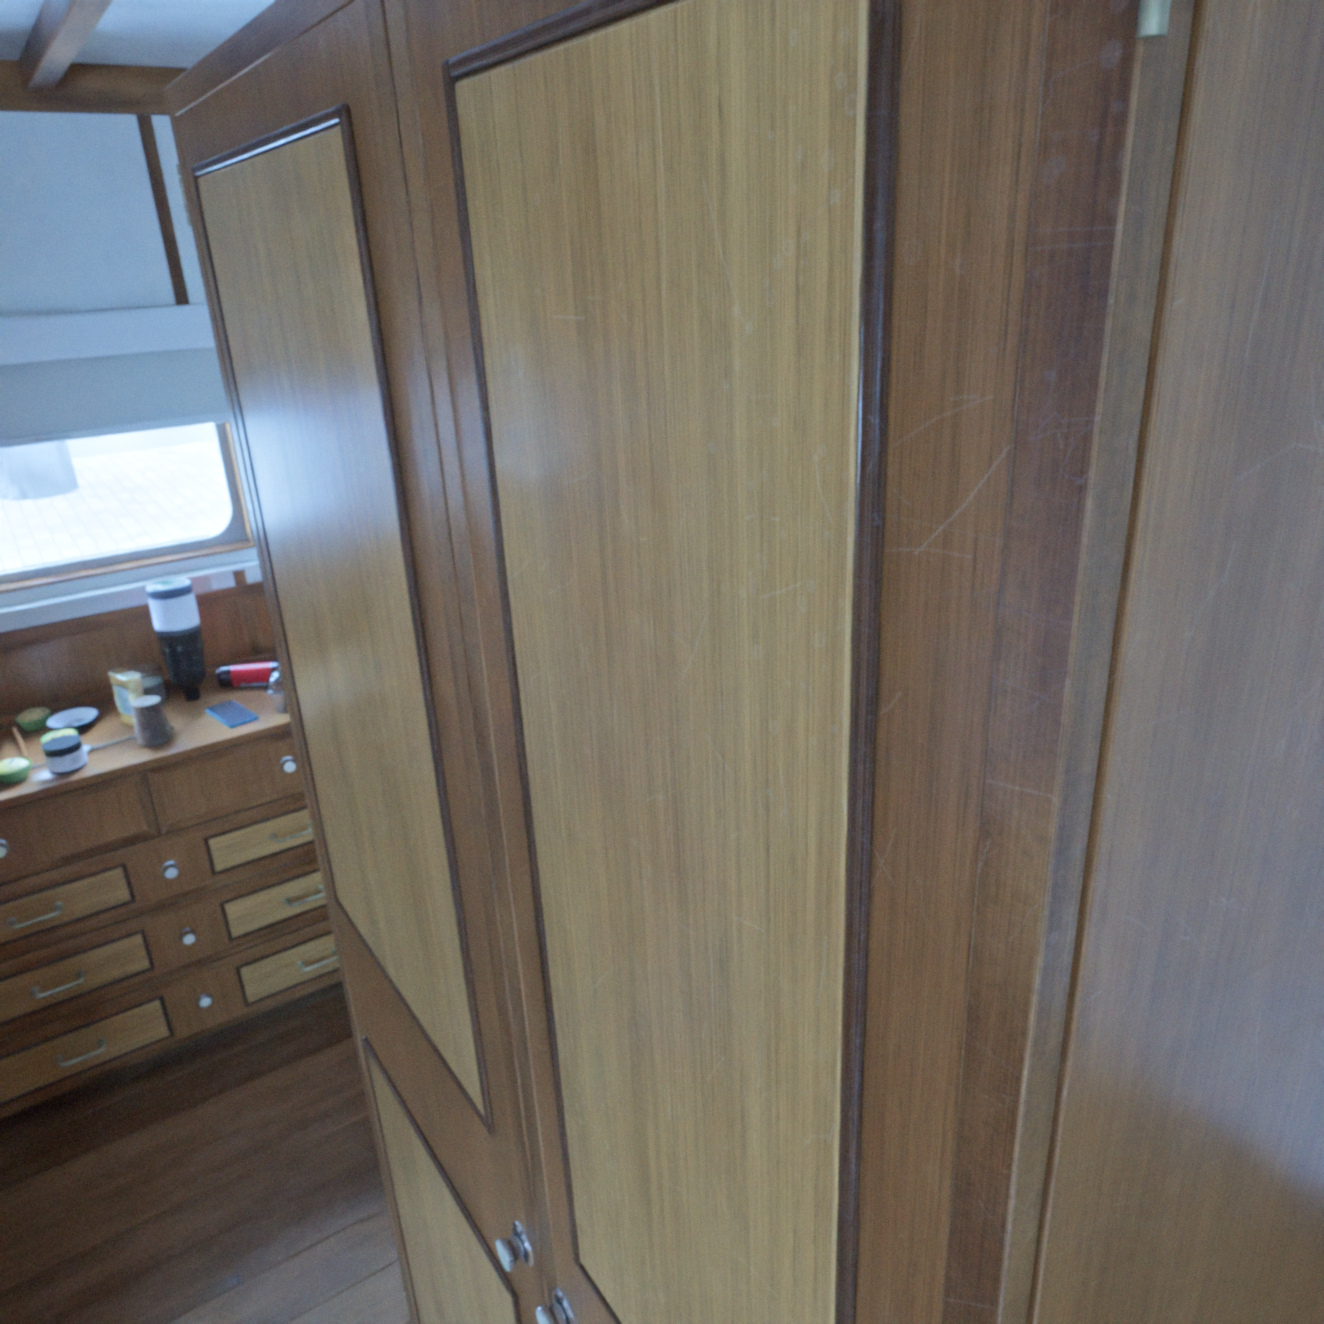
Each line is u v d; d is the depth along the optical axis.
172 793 2.333
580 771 0.539
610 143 0.379
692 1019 0.501
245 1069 2.542
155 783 2.304
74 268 2.319
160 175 2.356
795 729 0.373
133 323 2.375
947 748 0.317
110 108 2.256
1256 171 0.249
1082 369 0.247
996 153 0.253
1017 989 0.316
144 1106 2.444
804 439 0.331
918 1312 0.407
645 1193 0.611
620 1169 0.636
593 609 0.482
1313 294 0.280
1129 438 0.255
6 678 2.478
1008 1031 0.324
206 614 2.696
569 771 0.551
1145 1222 0.412
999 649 0.289
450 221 0.516
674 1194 0.574
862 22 0.272
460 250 0.515
